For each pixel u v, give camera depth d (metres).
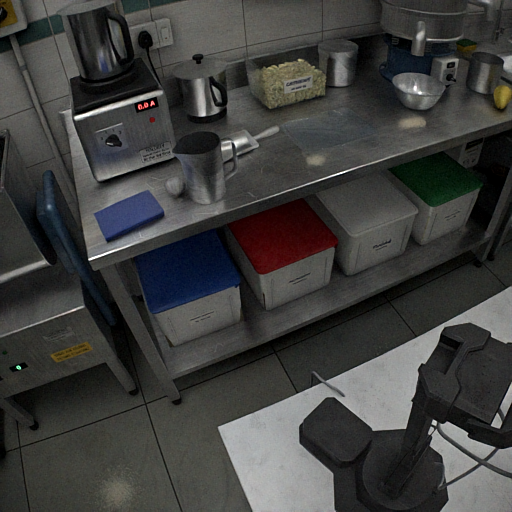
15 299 1.196
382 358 0.857
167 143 1.104
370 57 1.579
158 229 0.977
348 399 0.802
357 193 1.625
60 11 0.894
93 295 1.288
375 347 1.667
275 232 1.510
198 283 1.375
